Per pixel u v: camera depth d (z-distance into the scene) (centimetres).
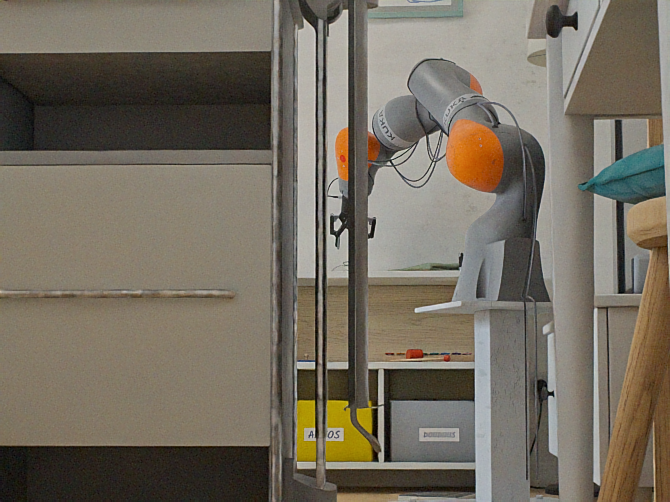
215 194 190.1
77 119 230.8
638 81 154.4
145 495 225.0
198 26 192.3
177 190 190.3
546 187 440.4
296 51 229.2
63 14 192.9
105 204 190.4
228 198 190.0
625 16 127.3
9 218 190.5
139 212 190.2
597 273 436.8
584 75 151.4
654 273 127.7
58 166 191.0
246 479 224.9
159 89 218.6
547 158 441.2
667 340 127.6
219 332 188.4
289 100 217.9
